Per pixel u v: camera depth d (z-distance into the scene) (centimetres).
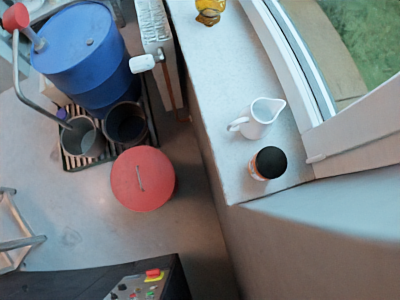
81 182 128.2
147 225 124.2
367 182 22.6
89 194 127.0
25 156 130.9
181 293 85.5
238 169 49.1
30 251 119.4
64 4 104.1
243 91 52.2
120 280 81.5
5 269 95.1
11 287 71.6
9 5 102.1
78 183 128.1
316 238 15.6
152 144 131.9
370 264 8.9
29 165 129.8
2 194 112.3
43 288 74.1
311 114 42.2
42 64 70.7
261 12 46.9
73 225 123.5
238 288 107.2
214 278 118.9
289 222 21.1
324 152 39.7
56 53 71.4
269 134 50.4
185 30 55.4
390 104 20.4
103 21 73.6
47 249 120.2
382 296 7.4
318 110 42.4
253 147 49.9
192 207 126.1
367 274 9.1
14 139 133.1
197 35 55.1
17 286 74.4
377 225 9.7
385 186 16.9
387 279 7.3
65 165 124.6
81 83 81.2
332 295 13.3
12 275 96.2
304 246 18.1
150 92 137.8
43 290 71.2
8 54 112.3
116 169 87.0
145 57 63.1
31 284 79.5
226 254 121.4
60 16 75.3
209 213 125.5
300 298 20.4
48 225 123.1
